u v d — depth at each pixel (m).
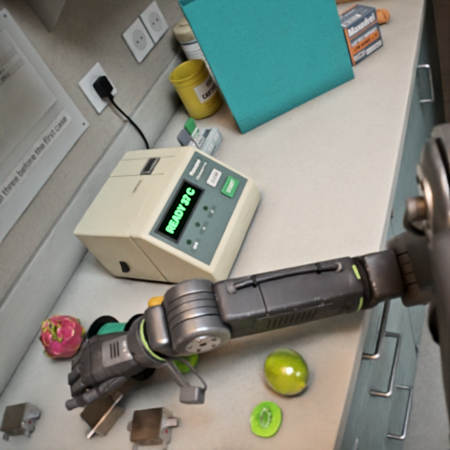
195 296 0.500
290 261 0.752
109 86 0.998
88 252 0.979
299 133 0.963
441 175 0.239
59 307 0.900
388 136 0.853
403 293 0.530
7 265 0.833
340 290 0.519
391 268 0.531
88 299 0.882
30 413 0.730
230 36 0.885
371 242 0.713
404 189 1.027
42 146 0.886
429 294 0.507
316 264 0.528
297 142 0.946
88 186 0.979
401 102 0.903
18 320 0.836
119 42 1.063
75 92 0.958
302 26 0.909
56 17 0.848
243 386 0.639
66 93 0.931
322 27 0.921
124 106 1.089
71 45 0.940
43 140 0.887
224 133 1.073
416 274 0.465
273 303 0.504
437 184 0.241
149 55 1.158
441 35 1.609
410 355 1.211
